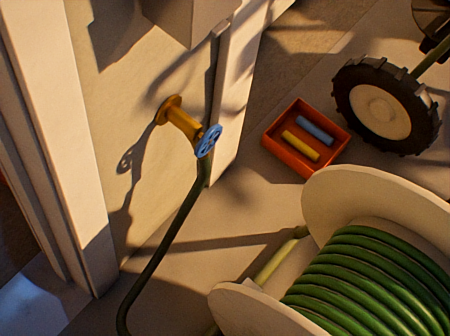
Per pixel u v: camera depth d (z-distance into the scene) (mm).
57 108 699
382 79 1322
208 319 1308
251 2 939
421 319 905
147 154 1058
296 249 1389
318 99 1559
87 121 775
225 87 1087
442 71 1626
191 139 985
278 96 1556
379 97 1387
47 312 1283
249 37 1026
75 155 806
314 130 1494
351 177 965
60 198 876
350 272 926
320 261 988
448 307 925
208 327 1301
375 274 913
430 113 1309
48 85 655
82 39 691
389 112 1388
